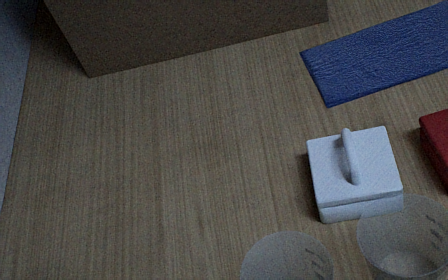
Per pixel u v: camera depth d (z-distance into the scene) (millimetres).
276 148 706
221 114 766
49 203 743
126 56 854
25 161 803
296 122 724
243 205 666
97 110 833
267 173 686
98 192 734
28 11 998
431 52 737
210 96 792
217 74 817
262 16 814
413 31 769
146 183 723
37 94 890
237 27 825
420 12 788
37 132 835
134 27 816
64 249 691
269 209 653
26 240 715
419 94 703
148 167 739
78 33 820
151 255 655
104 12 796
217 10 802
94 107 839
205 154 729
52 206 739
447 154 590
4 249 715
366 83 732
